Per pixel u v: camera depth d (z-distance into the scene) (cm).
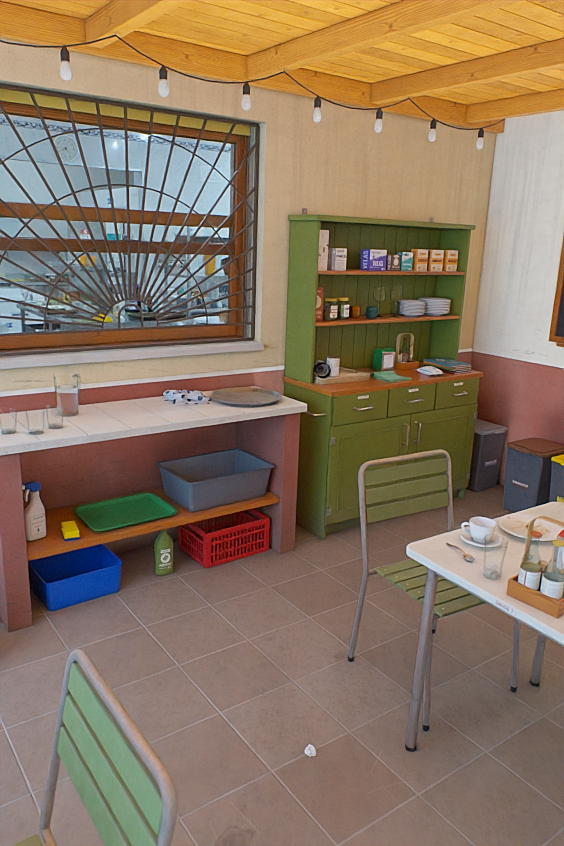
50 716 236.3
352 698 251.7
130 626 292.4
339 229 391.8
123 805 112.6
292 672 265.5
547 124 421.2
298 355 381.1
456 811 203.1
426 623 213.2
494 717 244.4
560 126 414.4
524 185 439.6
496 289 467.5
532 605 176.3
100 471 341.8
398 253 407.1
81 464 334.9
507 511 436.7
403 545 381.5
